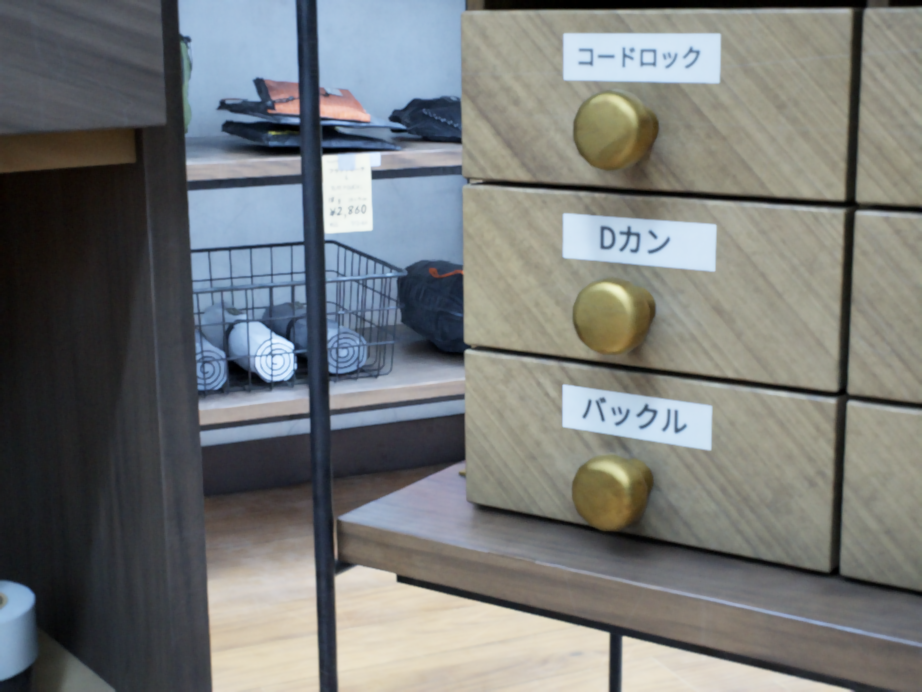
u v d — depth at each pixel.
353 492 2.127
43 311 0.696
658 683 1.523
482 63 0.572
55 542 0.725
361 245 2.148
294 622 1.684
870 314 0.508
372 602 1.737
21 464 0.748
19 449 0.747
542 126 0.563
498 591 0.568
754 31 0.512
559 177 0.563
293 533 1.966
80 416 0.678
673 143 0.535
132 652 0.667
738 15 0.514
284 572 1.832
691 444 0.553
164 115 0.572
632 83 0.540
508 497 0.602
